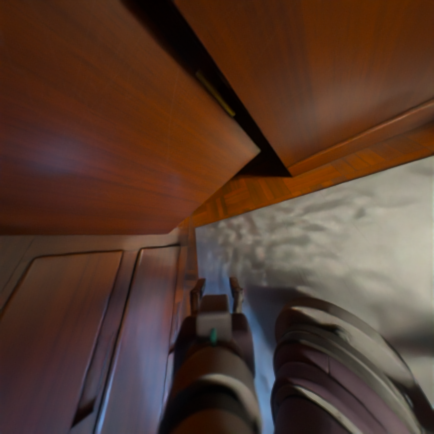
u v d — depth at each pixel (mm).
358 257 221
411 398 136
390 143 252
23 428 216
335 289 227
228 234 426
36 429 223
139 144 180
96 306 315
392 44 129
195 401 52
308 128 214
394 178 223
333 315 192
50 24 94
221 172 286
